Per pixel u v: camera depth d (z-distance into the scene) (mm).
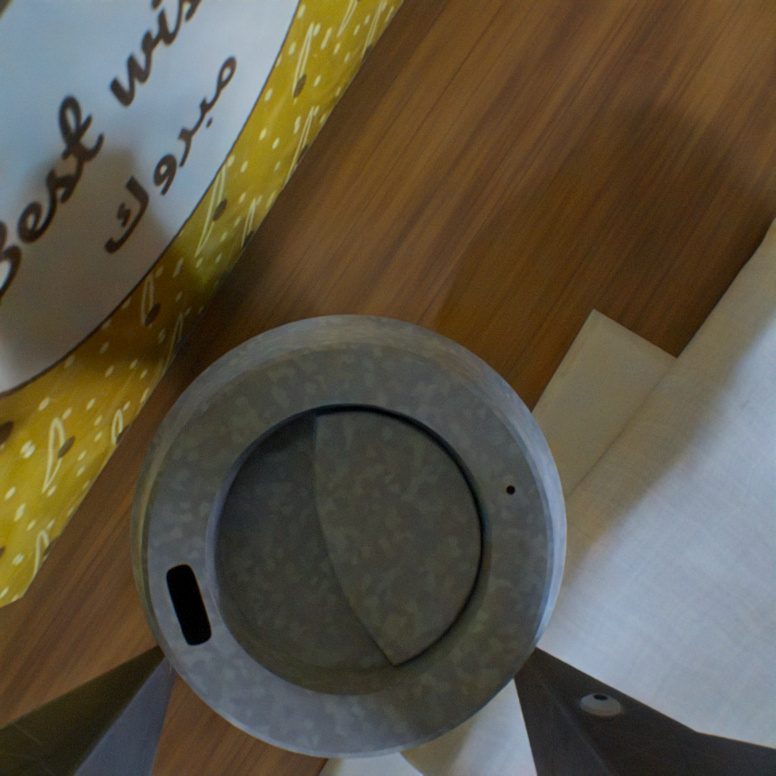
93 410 183
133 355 188
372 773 217
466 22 236
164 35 115
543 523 101
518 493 101
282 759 216
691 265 233
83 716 98
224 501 109
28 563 204
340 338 105
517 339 229
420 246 230
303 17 165
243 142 175
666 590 209
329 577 110
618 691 109
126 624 217
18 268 114
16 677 215
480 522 110
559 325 230
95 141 115
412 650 104
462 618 105
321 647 109
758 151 237
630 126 236
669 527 203
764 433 209
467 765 198
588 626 205
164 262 171
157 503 100
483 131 234
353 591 104
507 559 101
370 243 230
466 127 234
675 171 236
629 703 105
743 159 237
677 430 206
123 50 107
